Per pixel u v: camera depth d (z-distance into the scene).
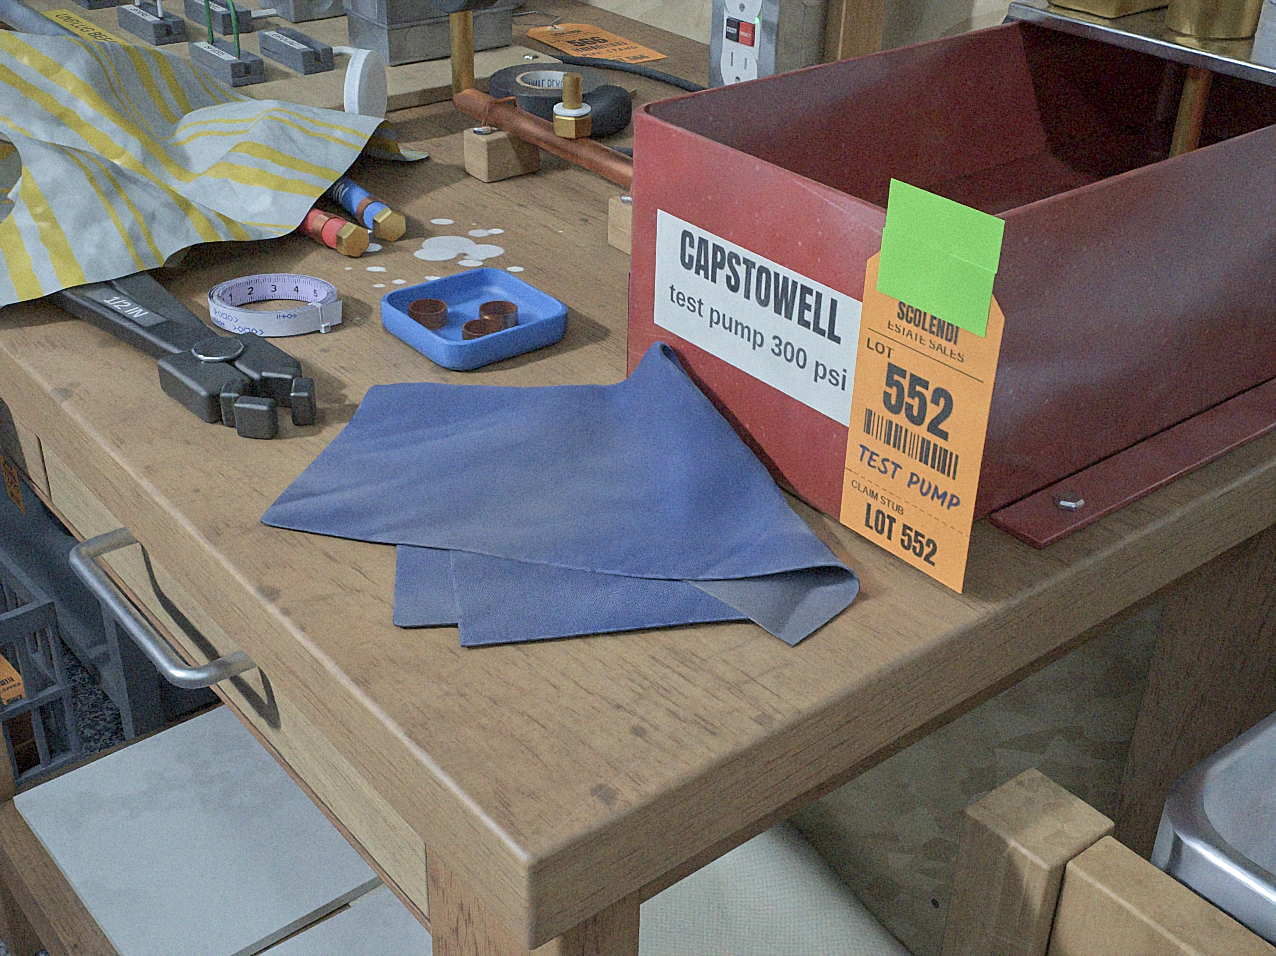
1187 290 0.622
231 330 0.727
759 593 0.546
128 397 0.670
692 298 0.618
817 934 1.323
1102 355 0.601
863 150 0.715
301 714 0.672
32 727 1.771
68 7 1.188
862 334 0.545
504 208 0.879
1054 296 0.562
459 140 0.980
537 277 0.795
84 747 1.824
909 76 0.714
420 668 0.511
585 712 0.493
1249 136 0.603
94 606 1.863
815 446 0.587
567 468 0.615
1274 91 0.800
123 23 1.136
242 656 0.685
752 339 0.597
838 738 0.515
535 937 0.453
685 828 0.479
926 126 0.736
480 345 0.694
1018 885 0.537
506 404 0.654
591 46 1.176
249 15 1.137
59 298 0.731
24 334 0.721
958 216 0.495
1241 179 0.612
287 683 0.548
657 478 0.605
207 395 0.643
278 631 0.539
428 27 1.079
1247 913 0.512
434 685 0.503
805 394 0.582
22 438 0.903
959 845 0.556
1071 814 0.545
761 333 0.591
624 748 0.479
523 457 0.616
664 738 0.483
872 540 0.576
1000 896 0.546
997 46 0.745
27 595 1.694
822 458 0.586
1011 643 0.565
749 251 0.582
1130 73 0.825
